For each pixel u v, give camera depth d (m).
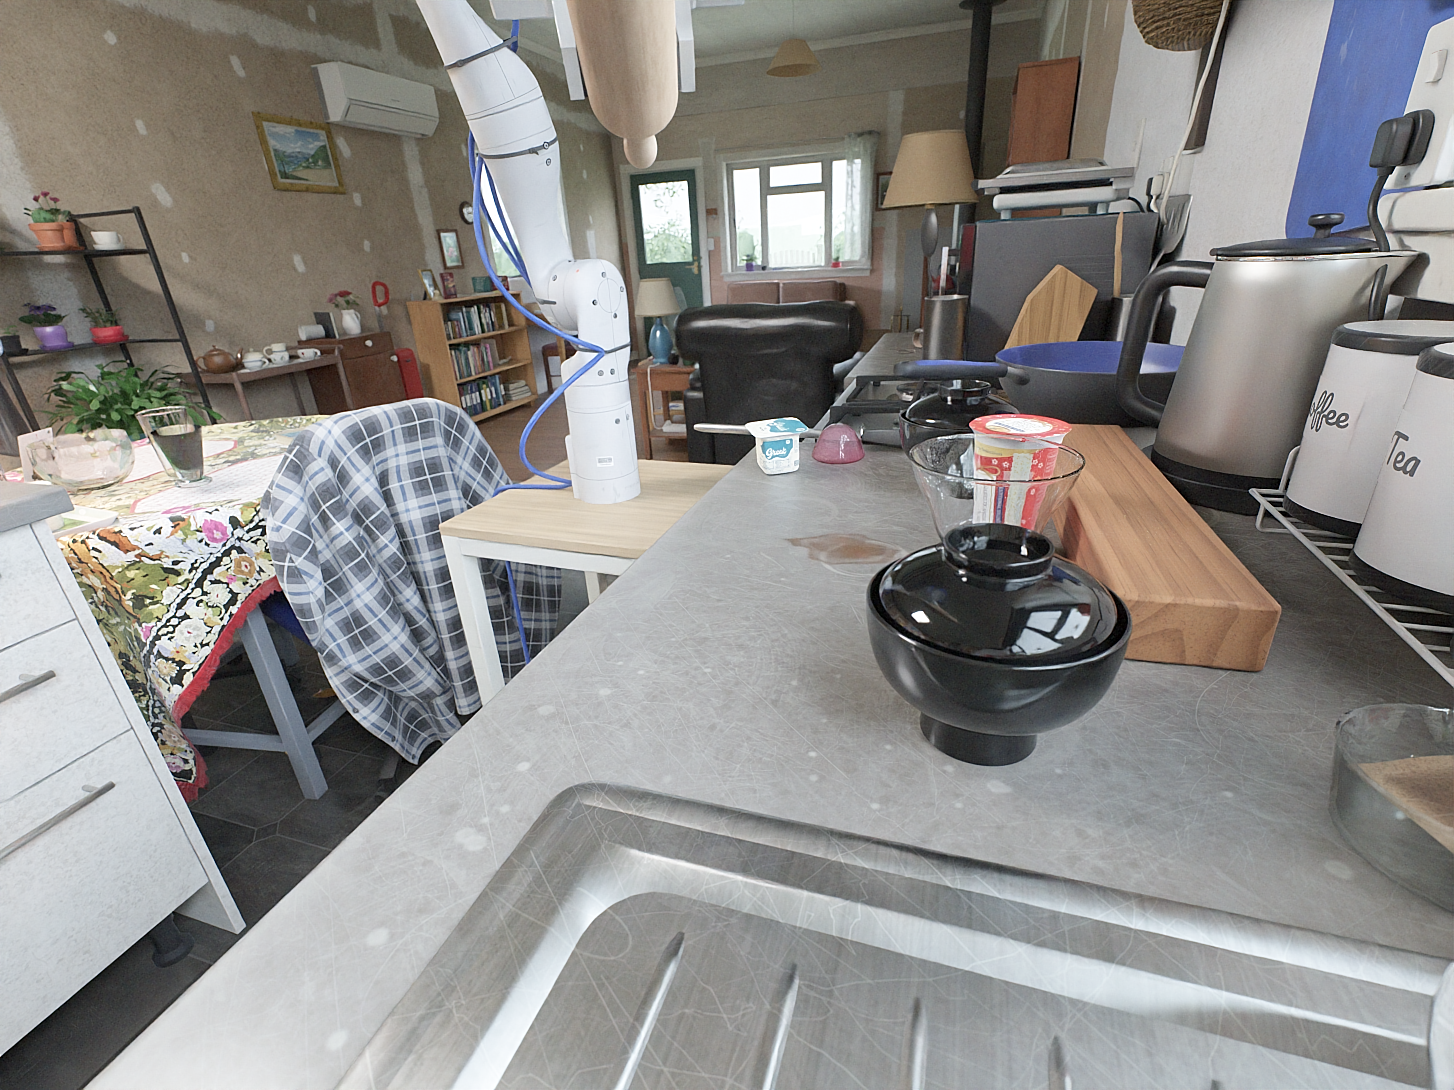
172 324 3.413
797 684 0.404
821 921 0.264
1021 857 0.284
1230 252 0.585
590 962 0.256
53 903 1.028
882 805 0.314
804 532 0.616
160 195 3.318
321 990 0.247
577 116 6.640
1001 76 6.017
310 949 0.263
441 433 1.404
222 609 1.325
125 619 1.249
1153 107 1.606
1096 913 0.256
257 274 3.797
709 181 7.128
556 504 0.998
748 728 0.370
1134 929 0.250
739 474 0.783
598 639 0.463
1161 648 0.399
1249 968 0.235
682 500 0.986
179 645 1.271
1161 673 0.396
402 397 4.441
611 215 7.404
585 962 0.256
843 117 6.519
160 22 3.260
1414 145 0.520
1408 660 0.395
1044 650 0.279
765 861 0.286
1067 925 0.253
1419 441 0.384
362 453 1.284
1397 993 0.225
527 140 0.771
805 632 0.458
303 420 2.021
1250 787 0.313
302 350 3.775
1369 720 0.350
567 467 1.170
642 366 3.977
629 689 0.408
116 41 3.102
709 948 0.258
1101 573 0.425
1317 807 0.300
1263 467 0.590
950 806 0.312
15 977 0.992
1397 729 0.343
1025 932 0.251
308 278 4.091
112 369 3.188
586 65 0.280
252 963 0.258
